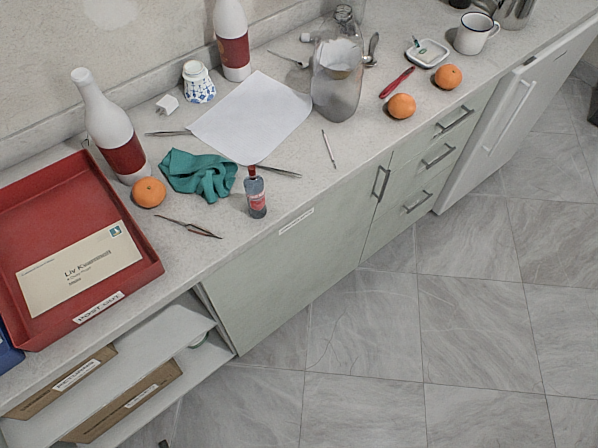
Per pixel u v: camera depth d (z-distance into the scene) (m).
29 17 0.787
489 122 1.391
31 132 0.928
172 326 1.167
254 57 1.159
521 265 1.821
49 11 0.802
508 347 1.635
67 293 0.788
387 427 1.486
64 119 0.957
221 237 0.861
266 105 1.061
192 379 1.465
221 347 1.524
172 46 1.025
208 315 1.184
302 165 0.960
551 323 1.686
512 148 1.912
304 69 1.134
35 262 0.825
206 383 1.561
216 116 1.040
